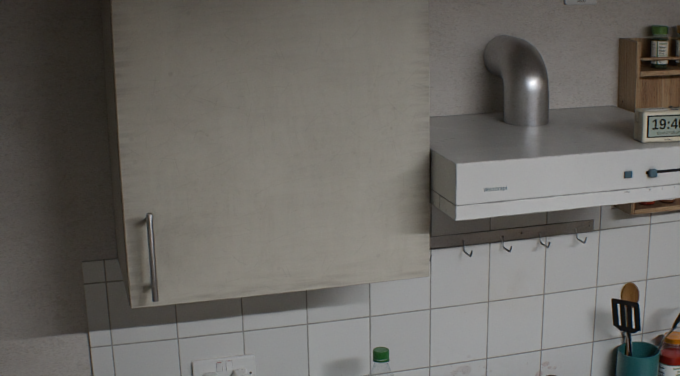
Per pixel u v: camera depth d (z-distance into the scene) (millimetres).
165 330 2362
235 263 2026
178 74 1907
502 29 2411
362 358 2511
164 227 1970
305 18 1945
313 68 1973
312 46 1962
